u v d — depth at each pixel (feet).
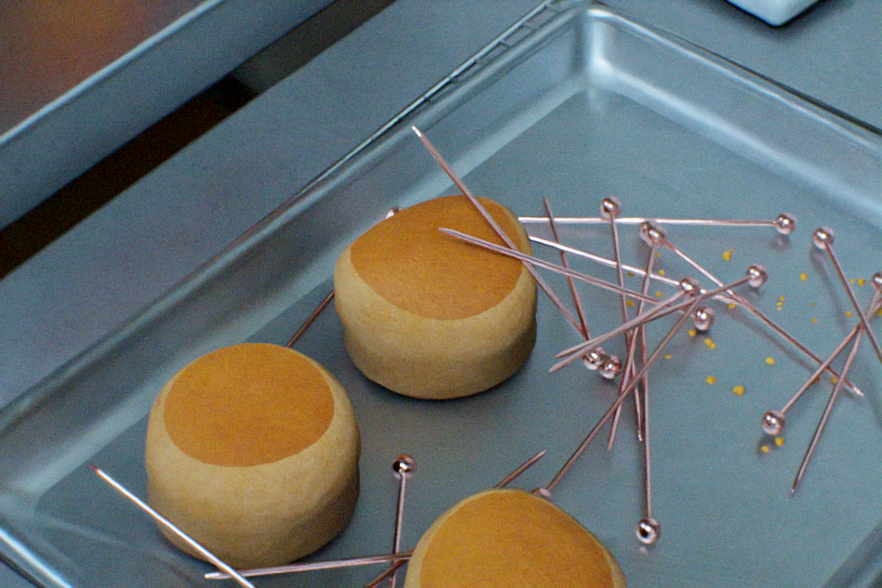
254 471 1.766
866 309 2.132
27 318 2.190
